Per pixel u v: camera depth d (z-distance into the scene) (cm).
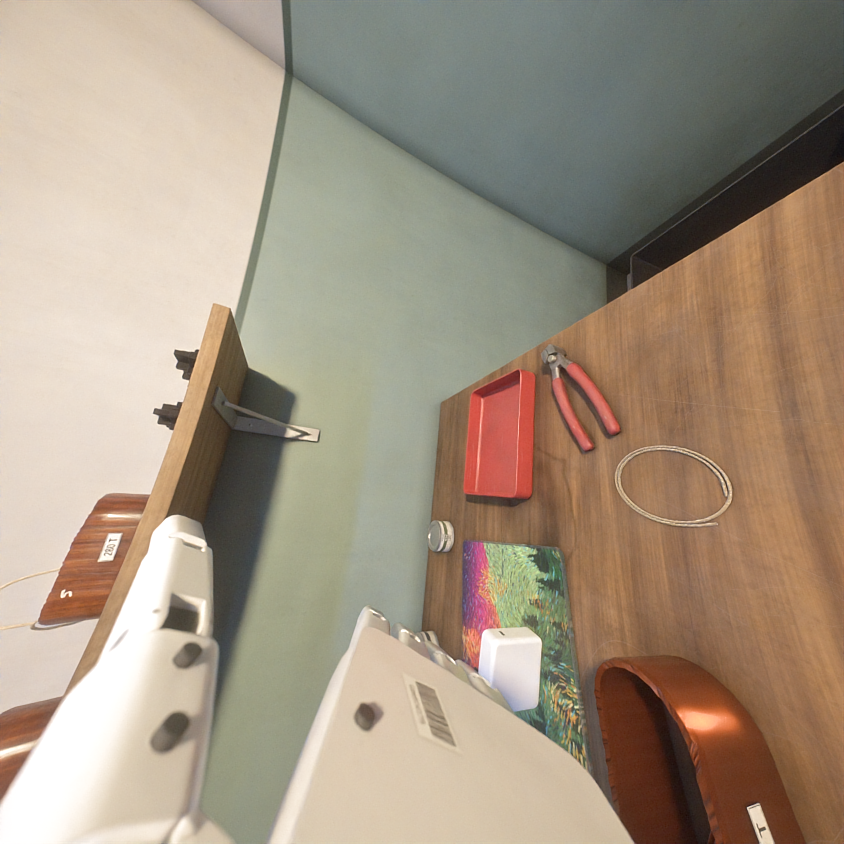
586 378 42.2
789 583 25.1
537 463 49.2
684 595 30.0
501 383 59.4
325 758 5.5
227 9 82.6
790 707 24.6
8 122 64.3
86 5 73.6
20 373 57.1
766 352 28.3
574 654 38.2
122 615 8.2
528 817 7.0
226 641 60.2
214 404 48.4
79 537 44.0
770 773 24.4
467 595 59.2
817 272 27.2
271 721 61.0
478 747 7.9
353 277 85.7
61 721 5.7
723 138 96.5
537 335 111.8
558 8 76.5
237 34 85.6
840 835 23.1
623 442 37.3
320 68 88.0
